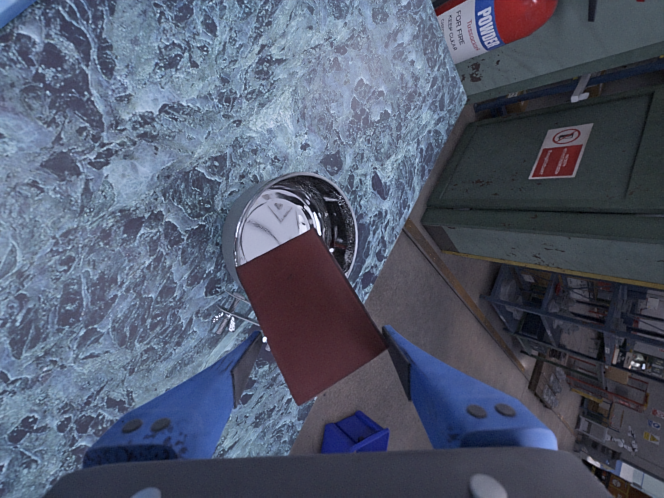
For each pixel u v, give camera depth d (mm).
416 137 507
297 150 355
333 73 375
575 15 666
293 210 363
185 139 275
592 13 572
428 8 480
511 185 1619
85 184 233
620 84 1855
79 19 218
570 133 1579
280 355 128
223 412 95
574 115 1631
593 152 1435
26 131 208
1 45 195
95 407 258
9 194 207
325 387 121
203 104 281
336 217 364
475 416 70
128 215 254
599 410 10520
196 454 75
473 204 1686
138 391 278
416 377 97
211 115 287
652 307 6202
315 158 374
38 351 228
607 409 11323
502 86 890
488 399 76
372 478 52
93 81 228
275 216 347
